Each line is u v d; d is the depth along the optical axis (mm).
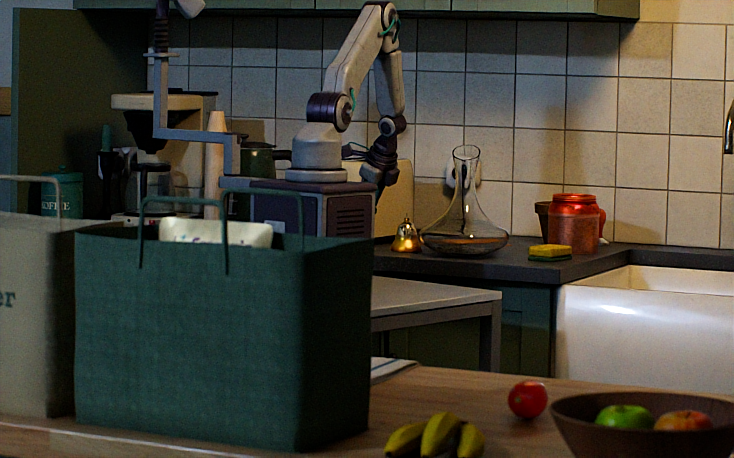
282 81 4862
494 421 2420
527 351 4016
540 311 3996
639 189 4479
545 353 3999
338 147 3705
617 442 2012
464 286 4067
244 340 2215
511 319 4035
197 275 2236
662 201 4455
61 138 4689
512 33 4584
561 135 4551
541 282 3950
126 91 4951
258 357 2208
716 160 4390
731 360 3802
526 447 2260
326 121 3729
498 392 2631
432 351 4119
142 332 2279
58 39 4647
